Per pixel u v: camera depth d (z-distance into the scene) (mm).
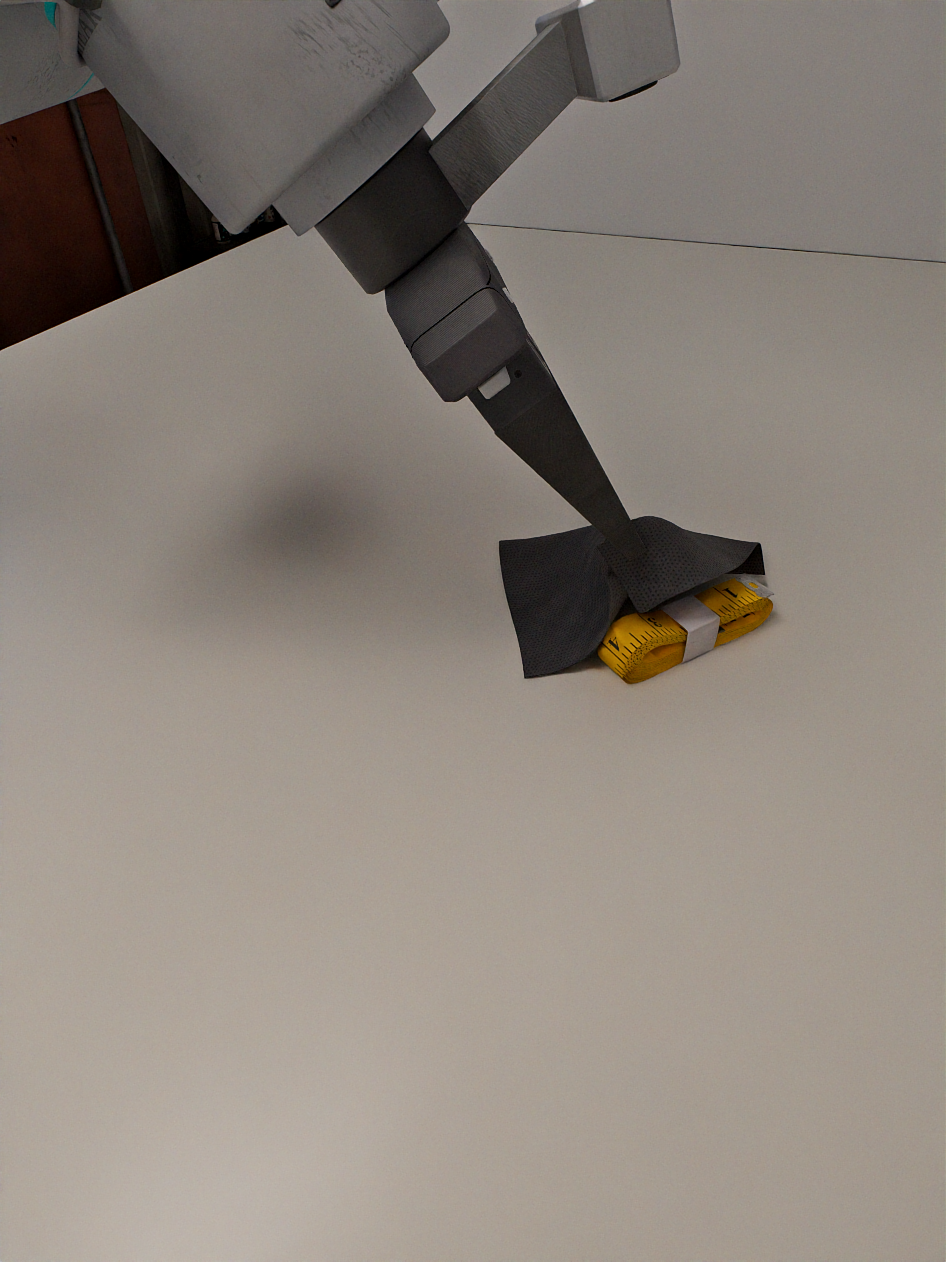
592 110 927
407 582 451
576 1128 238
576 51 235
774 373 661
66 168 3155
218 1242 219
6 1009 270
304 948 284
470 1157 233
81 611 437
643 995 268
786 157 880
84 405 646
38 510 521
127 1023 265
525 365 282
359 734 362
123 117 3342
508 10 899
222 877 307
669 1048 255
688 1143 235
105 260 3425
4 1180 232
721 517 495
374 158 244
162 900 300
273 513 511
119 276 3475
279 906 297
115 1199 227
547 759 348
